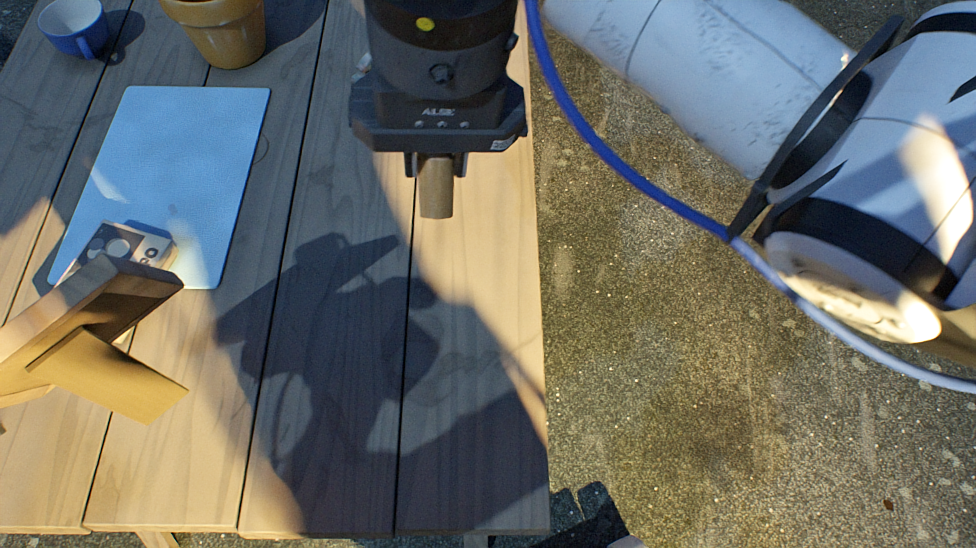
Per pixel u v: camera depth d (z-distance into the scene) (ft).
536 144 6.276
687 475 4.758
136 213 2.809
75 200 2.861
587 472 4.763
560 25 1.078
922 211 0.871
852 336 1.148
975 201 0.871
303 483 2.277
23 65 3.270
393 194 2.890
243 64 3.242
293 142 3.030
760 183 1.045
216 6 2.876
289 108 3.134
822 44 0.992
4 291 2.634
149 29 3.405
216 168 2.932
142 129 3.043
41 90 3.185
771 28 0.981
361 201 2.870
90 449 2.325
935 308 0.863
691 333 5.314
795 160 1.029
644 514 4.621
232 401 2.418
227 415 2.392
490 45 1.292
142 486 2.263
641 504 4.655
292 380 2.462
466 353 2.522
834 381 5.123
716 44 0.989
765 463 4.801
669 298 5.474
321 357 2.509
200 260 2.696
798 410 5.003
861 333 5.330
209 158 2.960
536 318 2.598
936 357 5.231
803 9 7.291
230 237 2.754
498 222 2.821
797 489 4.710
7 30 7.024
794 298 1.158
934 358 5.226
